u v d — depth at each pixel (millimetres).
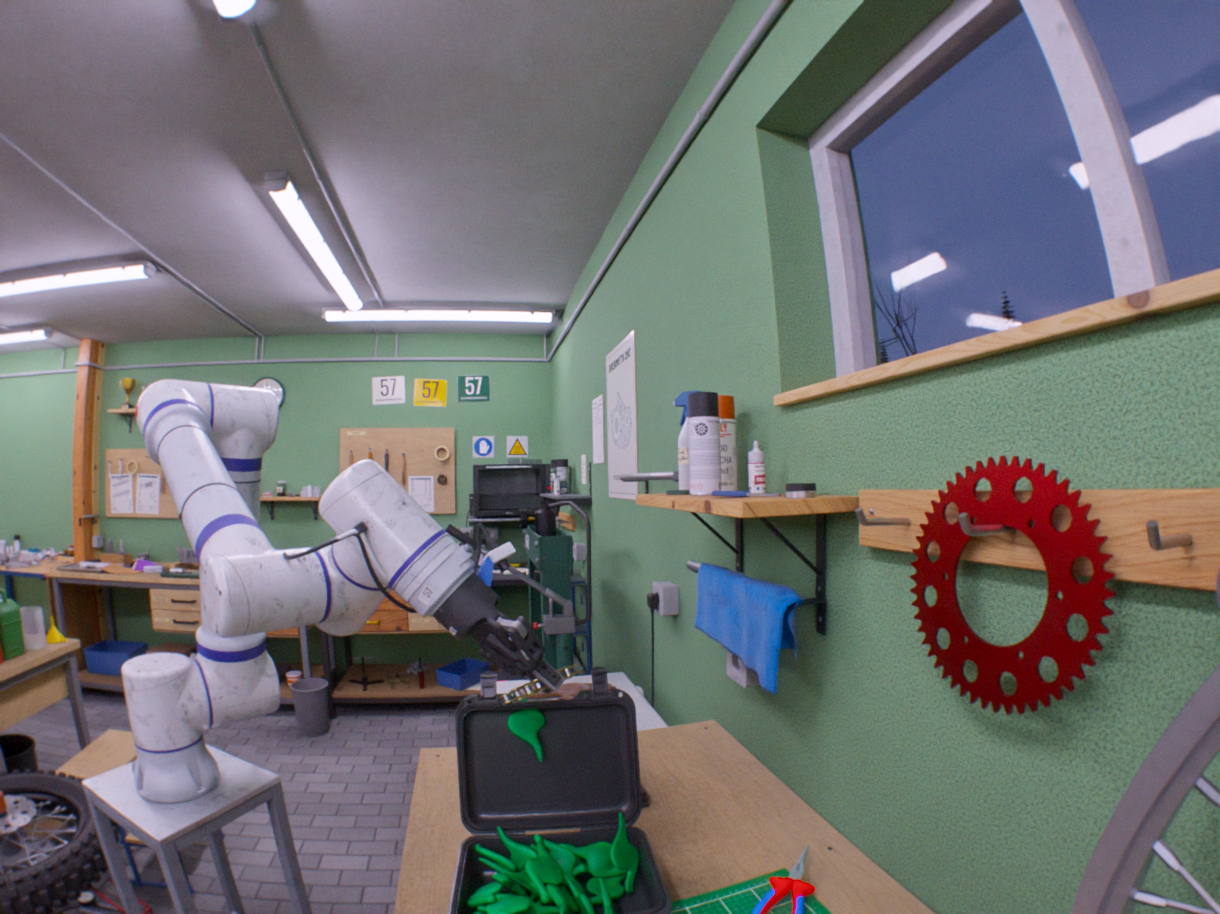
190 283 2448
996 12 538
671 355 1552
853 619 767
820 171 1006
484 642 648
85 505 3082
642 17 1088
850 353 965
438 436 3870
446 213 2100
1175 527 300
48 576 2640
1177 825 256
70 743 2026
